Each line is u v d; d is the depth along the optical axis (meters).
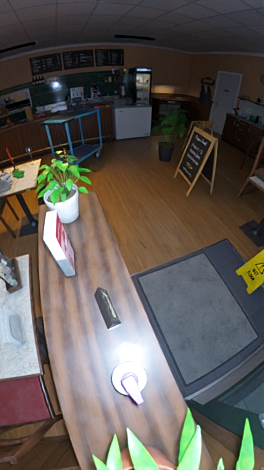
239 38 1.904
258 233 1.947
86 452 0.221
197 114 5.617
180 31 2.308
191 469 0.087
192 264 1.736
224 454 0.246
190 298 1.491
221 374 1.017
